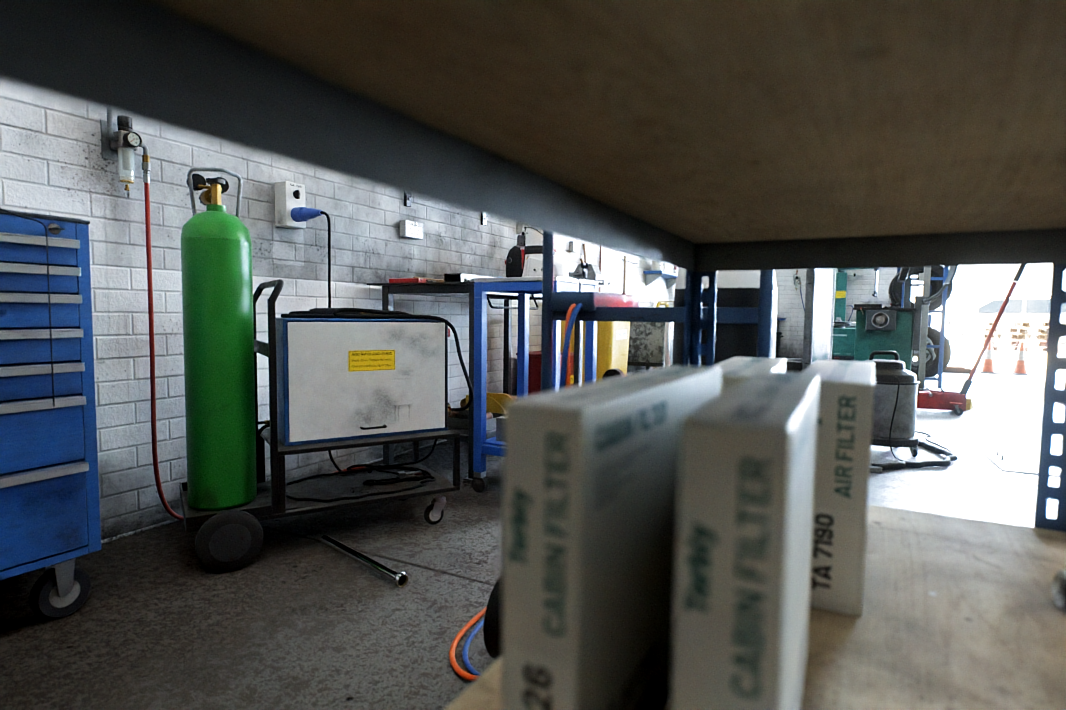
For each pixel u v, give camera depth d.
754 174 0.449
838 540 0.506
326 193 2.763
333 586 1.705
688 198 0.545
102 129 1.942
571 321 1.223
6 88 1.725
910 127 0.334
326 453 2.830
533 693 0.276
